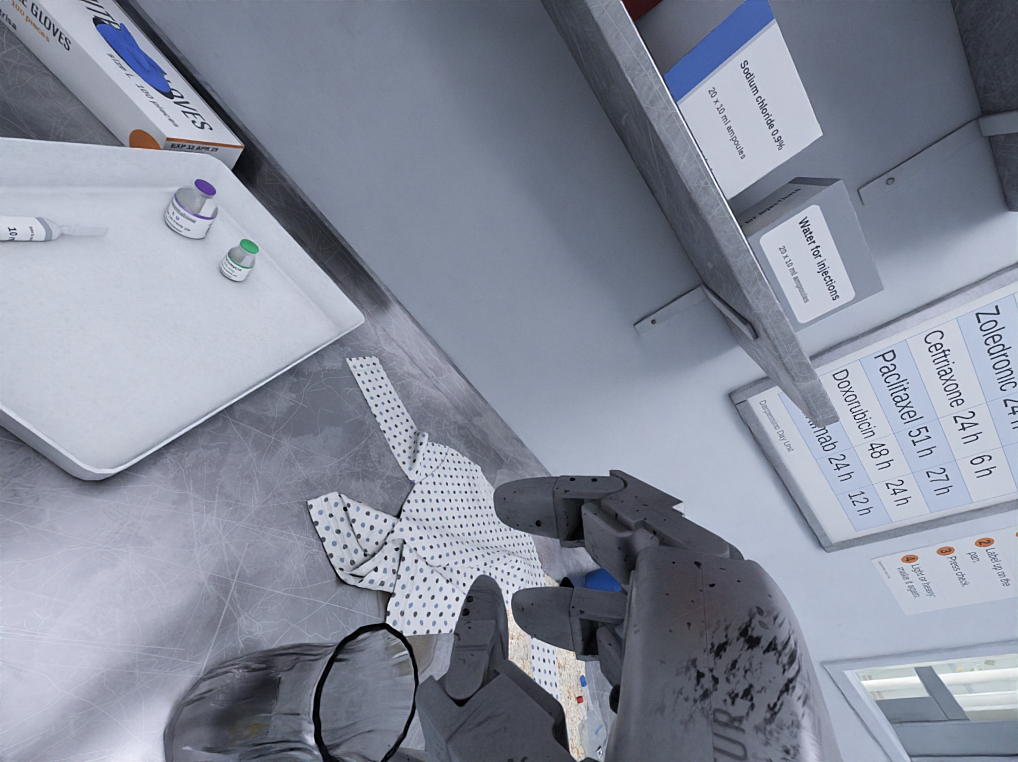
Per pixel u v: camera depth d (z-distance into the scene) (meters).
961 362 0.538
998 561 0.693
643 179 0.513
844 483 0.673
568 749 0.095
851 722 1.047
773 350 0.370
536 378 0.705
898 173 0.453
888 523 0.696
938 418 0.583
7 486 0.267
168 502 0.333
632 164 0.507
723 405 0.654
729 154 0.369
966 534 0.681
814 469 0.672
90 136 0.441
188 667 0.293
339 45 0.509
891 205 0.472
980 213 0.458
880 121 0.436
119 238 0.407
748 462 0.700
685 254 0.548
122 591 0.286
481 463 0.730
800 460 0.669
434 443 0.648
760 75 0.336
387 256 0.646
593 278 0.592
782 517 0.747
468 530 0.608
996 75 0.381
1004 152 0.416
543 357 0.680
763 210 0.425
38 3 0.408
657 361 0.639
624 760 0.065
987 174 0.440
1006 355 0.522
